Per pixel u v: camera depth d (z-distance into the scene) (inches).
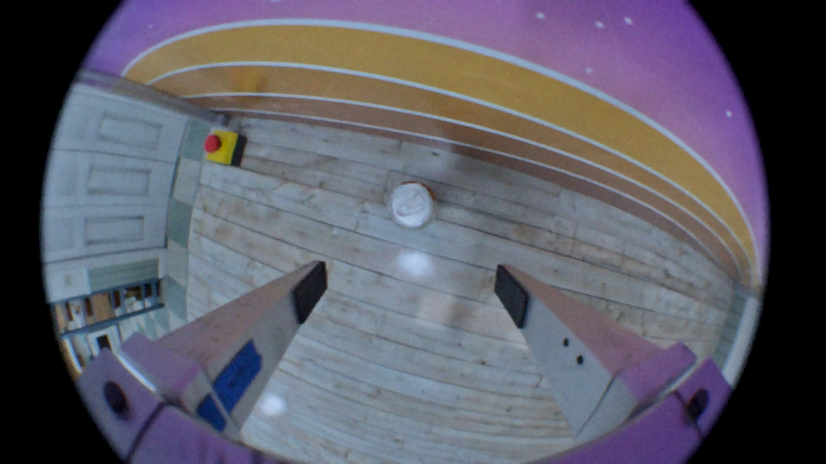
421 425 18.05
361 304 18.17
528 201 16.28
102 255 30.14
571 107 6.48
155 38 4.18
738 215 3.26
